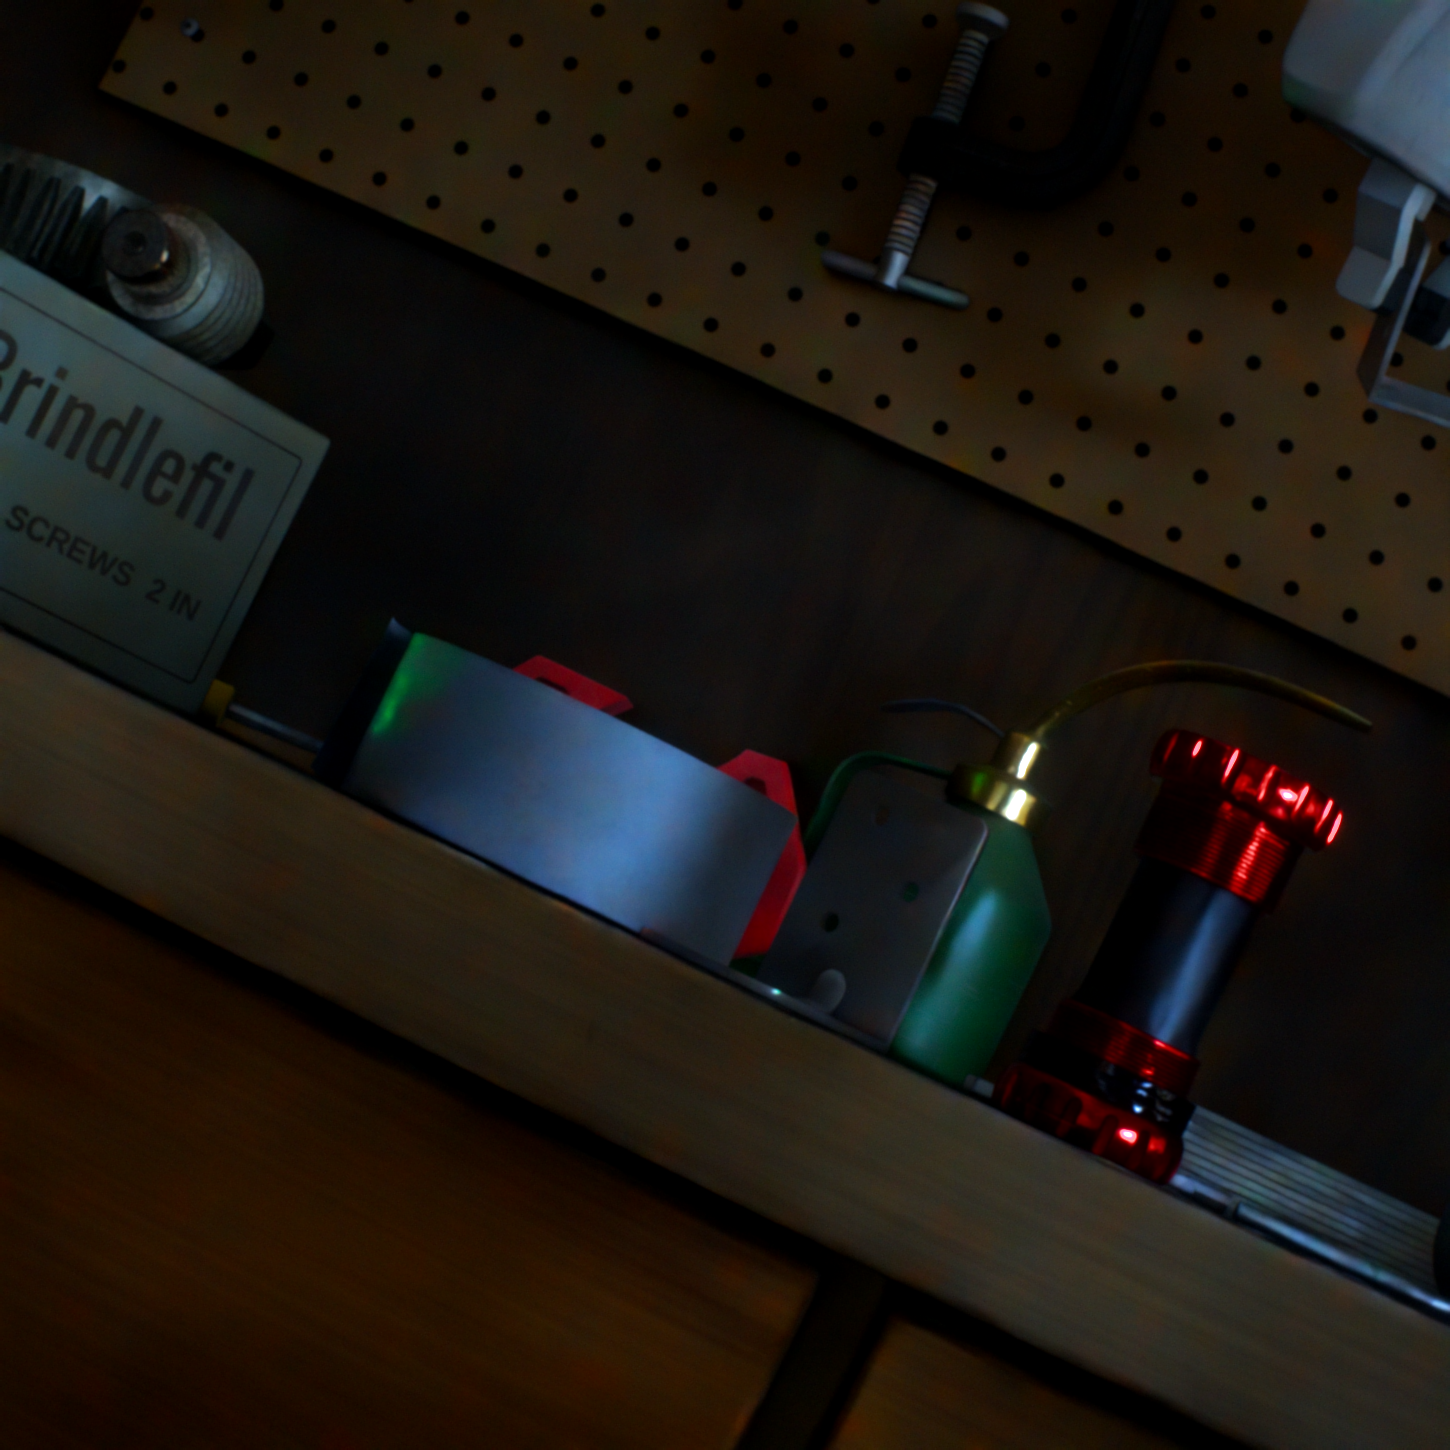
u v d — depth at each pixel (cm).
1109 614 134.3
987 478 133.3
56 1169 68.3
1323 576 131.3
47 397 75.5
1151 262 133.7
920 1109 64.6
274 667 137.8
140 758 67.2
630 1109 65.2
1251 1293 63.4
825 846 81.6
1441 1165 130.1
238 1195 67.8
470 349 138.7
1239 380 132.7
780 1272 66.4
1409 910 131.5
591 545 137.1
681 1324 66.5
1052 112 134.9
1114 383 133.2
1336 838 132.2
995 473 133.3
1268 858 71.9
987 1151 64.3
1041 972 132.8
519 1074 65.5
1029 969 124.3
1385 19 106.7
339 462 138.6
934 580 135.3
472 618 137.1
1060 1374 119.3
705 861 83.3
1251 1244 63.6
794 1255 66.6
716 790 83.0
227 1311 67.6
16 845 126.1
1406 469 131.5
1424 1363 62.9
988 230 134.6
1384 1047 130.9
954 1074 122.6
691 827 82.8
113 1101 68.4
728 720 135.5
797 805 134.8
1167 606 134.1
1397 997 131.1
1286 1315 63.3
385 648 87.9
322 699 137.4
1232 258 133.3
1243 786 71.3
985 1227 64.1
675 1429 66.3
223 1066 68.2
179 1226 67.9
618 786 82.0
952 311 134.3
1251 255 133.2
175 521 78.5
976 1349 65.9
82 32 142.5
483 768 82.2
